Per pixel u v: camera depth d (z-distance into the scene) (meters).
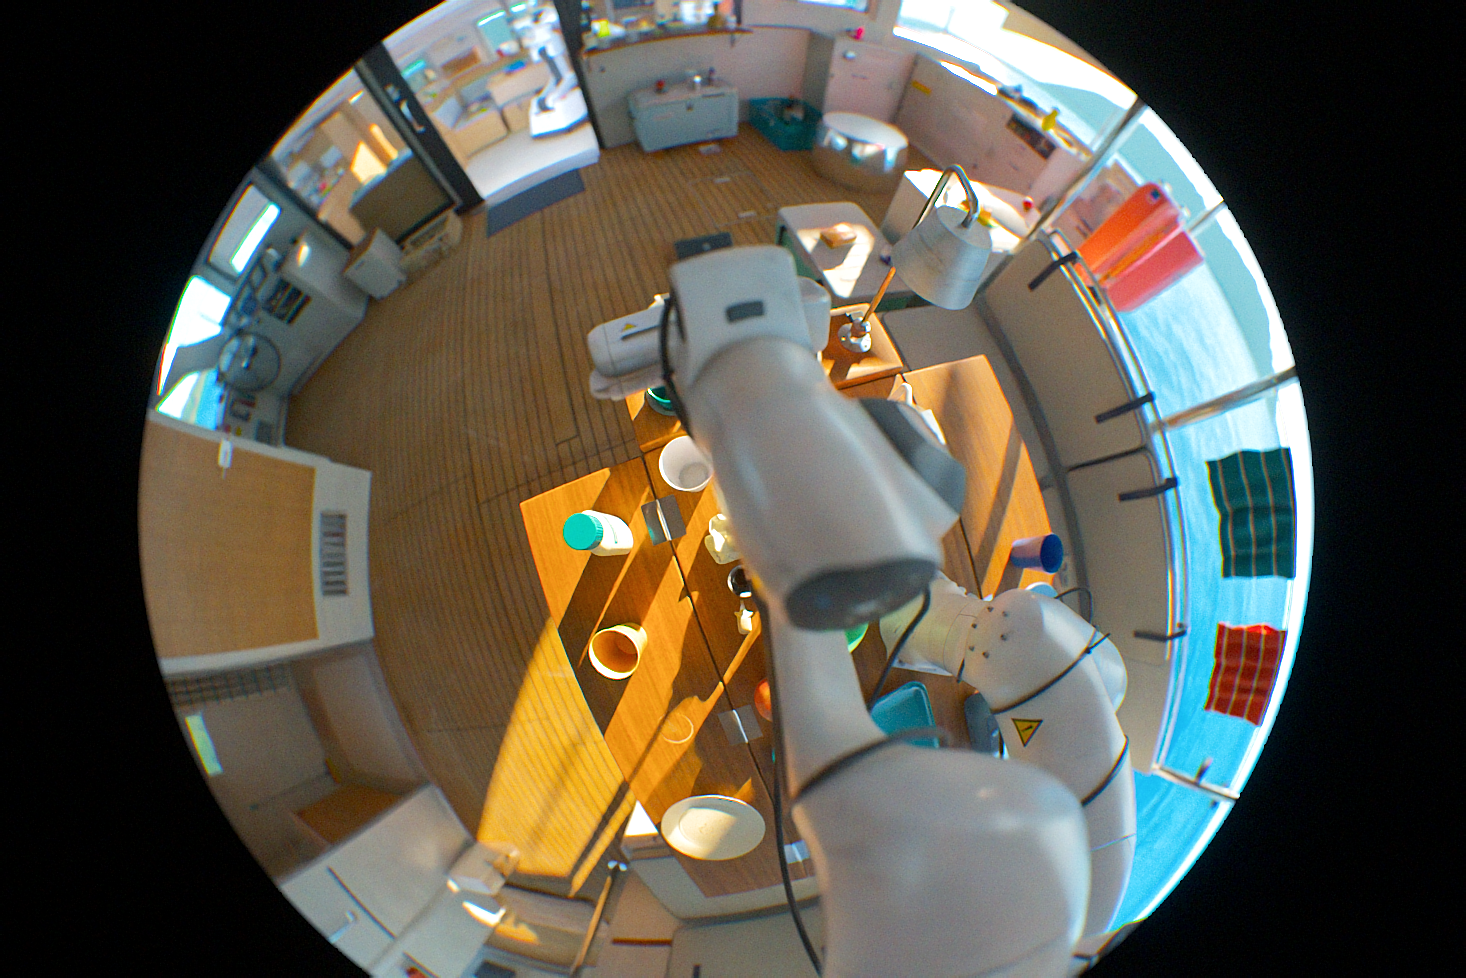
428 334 1.444
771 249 0.152
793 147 1.507
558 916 1.053
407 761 1.203
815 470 0.129
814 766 0.132
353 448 1.390
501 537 1.326
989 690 0.214
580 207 1.506
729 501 0.156
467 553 1.321
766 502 0.136
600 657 0.491
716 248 0.189
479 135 1.490
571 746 1.239
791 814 0.133
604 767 1.227
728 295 0.160
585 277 1.442
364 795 0.963
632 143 1.583
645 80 1.067
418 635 1.285
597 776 1.222
